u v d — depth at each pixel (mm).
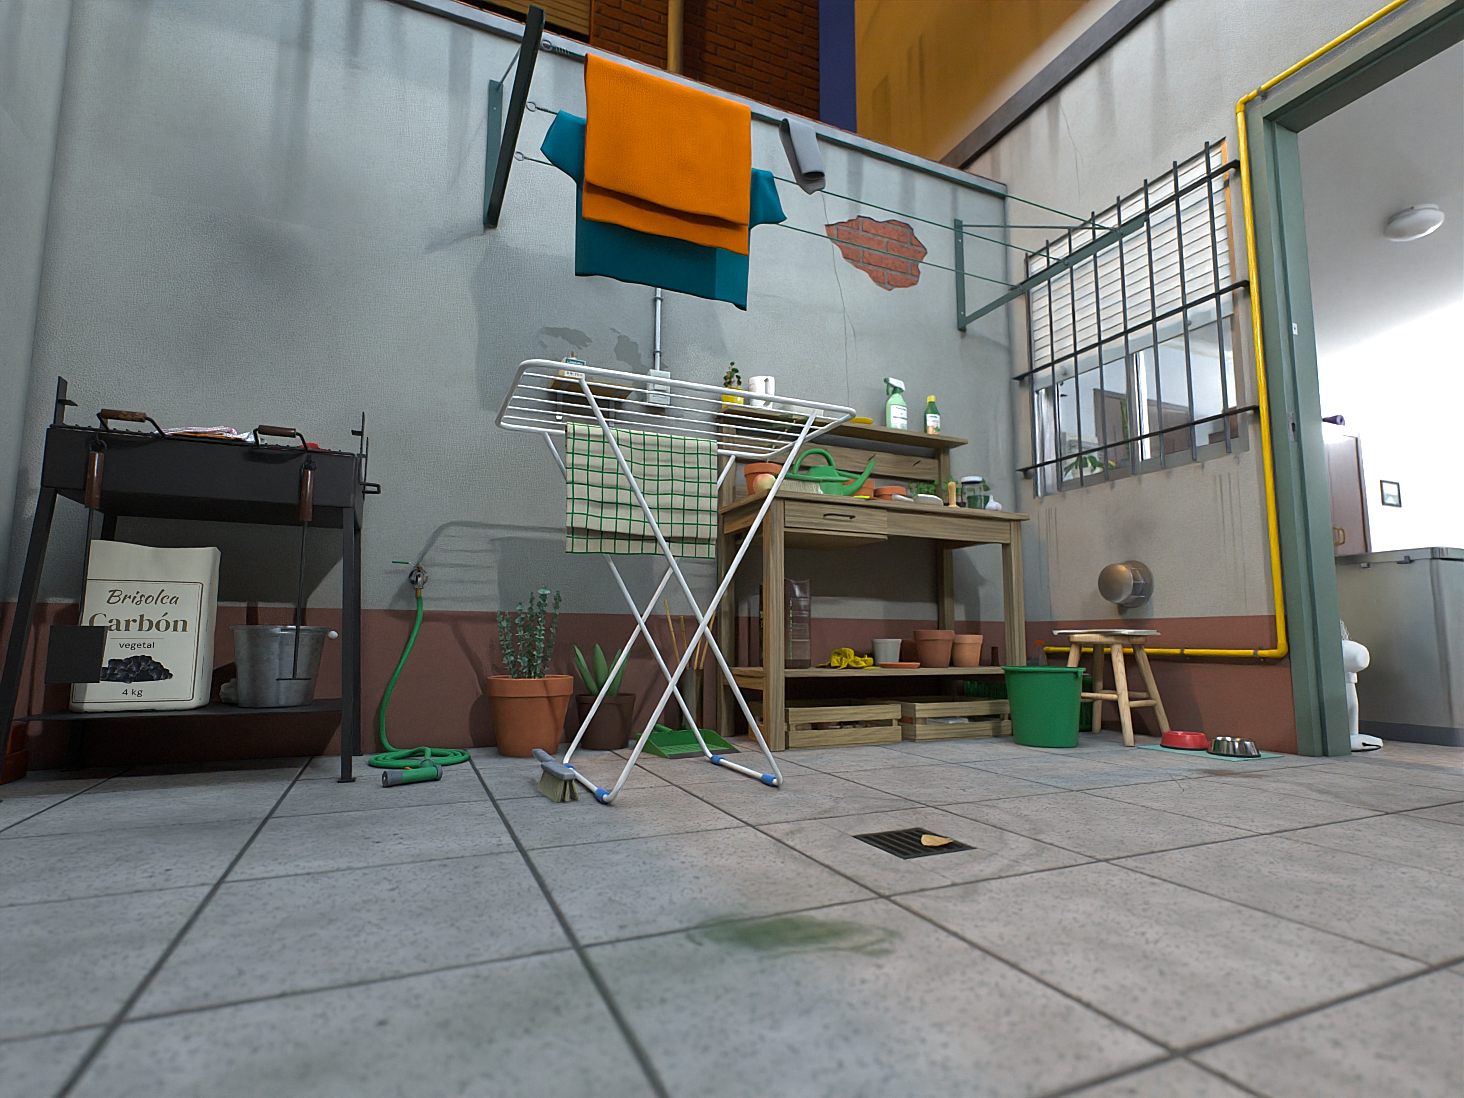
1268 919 894
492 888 992
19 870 1059
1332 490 5214
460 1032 629
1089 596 2918
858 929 857
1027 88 3311
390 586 2224
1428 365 6044
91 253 2005
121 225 2039
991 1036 627
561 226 2559
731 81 4852
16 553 1878
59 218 1984
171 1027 635
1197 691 2504
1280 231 2372
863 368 3026
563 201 2571
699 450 2059
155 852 1151
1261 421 2330
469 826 1320
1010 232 3410
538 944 811
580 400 2523
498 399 2411
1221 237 2529
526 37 1727
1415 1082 564
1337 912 919
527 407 2447
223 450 1709
